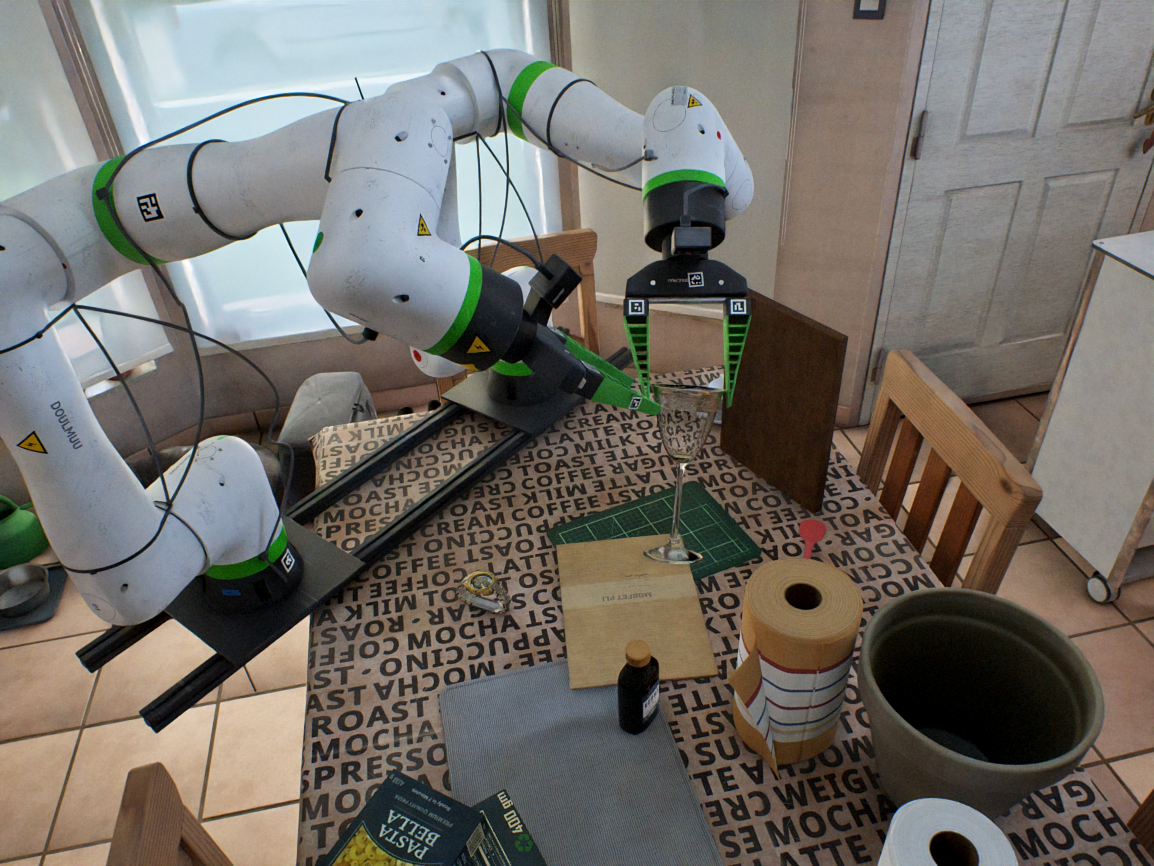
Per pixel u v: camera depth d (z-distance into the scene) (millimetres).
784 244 2670
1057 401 2259
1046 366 2982
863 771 1064
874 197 2477
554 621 1294
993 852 773
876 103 2330
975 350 2873
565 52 2600
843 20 2246
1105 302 2038
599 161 1278
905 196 2472
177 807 983
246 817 1902
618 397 902
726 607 1297
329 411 2657
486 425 1725
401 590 1365
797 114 2431
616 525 1457
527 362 856
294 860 1816
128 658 2297
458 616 1313
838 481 1518
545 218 2858
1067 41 2297
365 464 1592
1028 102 2380
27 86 2262
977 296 2742
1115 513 2135
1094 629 2191
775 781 1061
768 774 1069
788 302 2779
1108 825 986
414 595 1354
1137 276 1933
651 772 1077
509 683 1201
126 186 895
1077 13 2256
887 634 1018
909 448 1496
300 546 1409
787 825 1014
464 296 780
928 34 2206
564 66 2626
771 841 999
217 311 2816
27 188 2354
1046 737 959
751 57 2354
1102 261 2019
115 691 2209
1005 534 1240
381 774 1100
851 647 980
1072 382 2193
